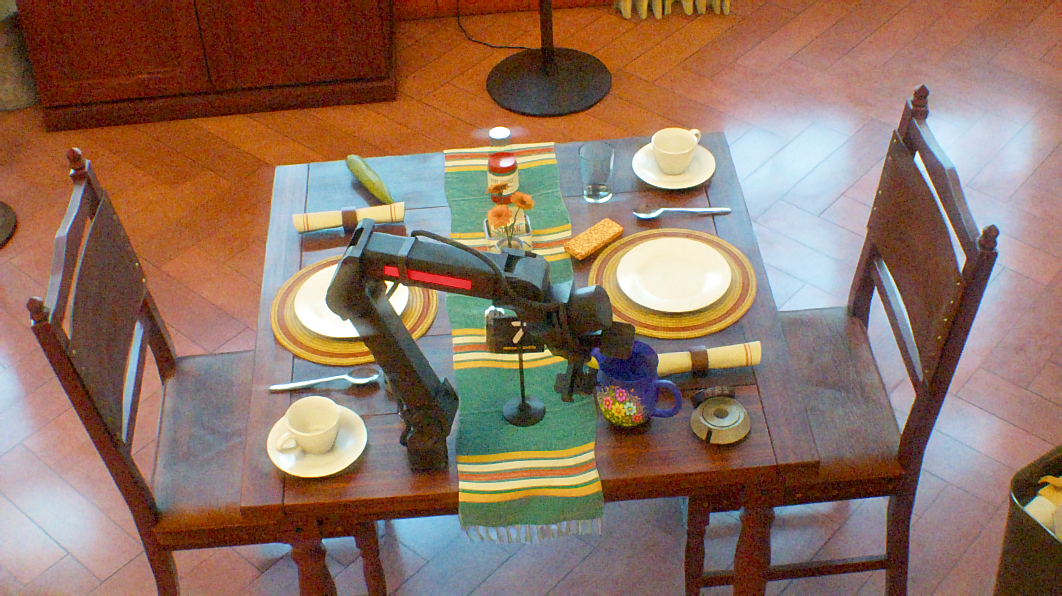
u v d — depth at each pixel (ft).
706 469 7.385
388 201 9.105
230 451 8.948
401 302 8.363
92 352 8.068
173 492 8.673
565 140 13.903
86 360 7.874
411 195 9.243
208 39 13.910
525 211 9.058
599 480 7.351
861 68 14.654
